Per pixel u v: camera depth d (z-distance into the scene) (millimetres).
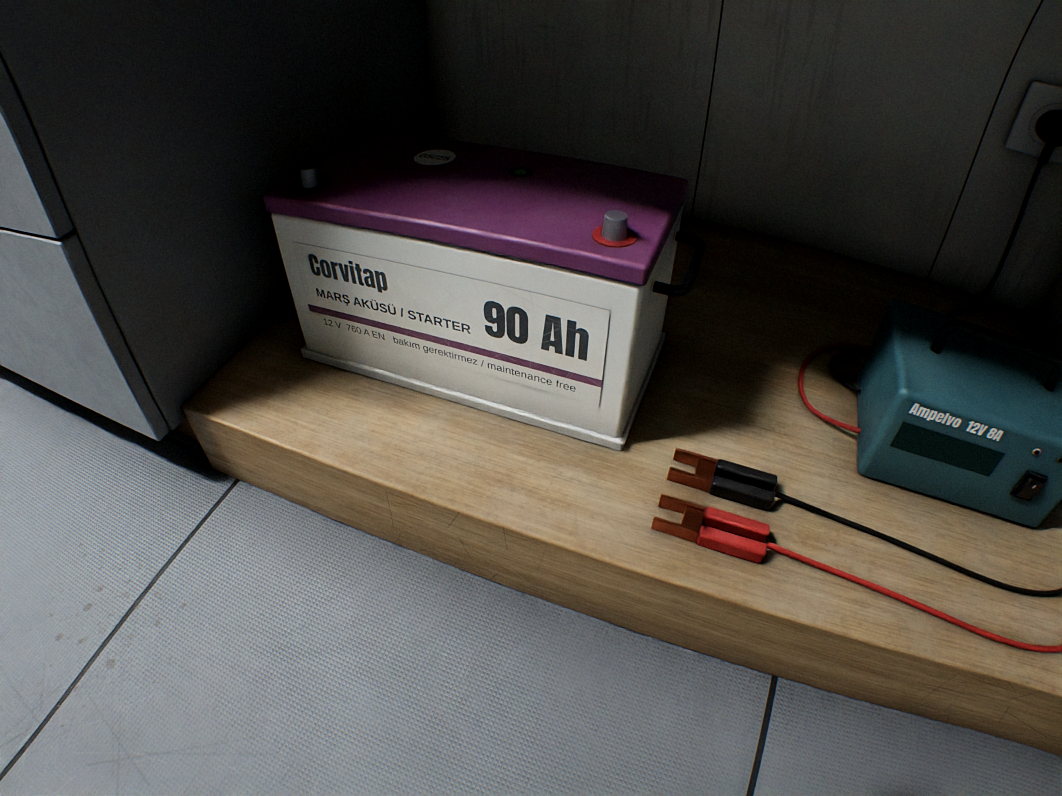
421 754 463
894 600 443
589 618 550
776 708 483
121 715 468
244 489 653
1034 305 727
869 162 719
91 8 374
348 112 719
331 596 564
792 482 531
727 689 498
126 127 445
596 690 502
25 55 345
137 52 426
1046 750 426
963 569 453
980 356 488
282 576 578
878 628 427
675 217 500
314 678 507
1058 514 492
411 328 562
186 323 584
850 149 719
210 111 524
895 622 430
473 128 921
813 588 455
